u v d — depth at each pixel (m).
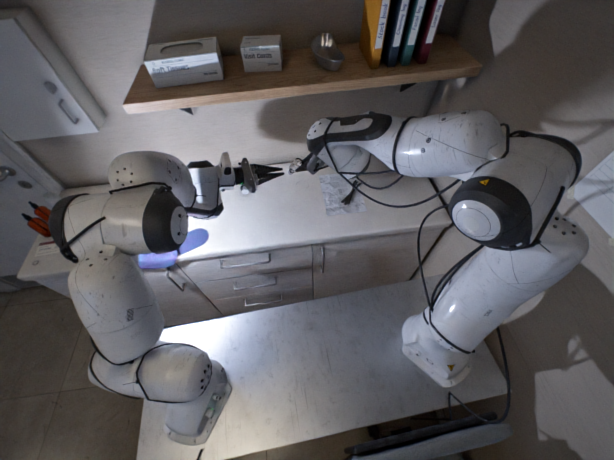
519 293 0.462
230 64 0.871
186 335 0.948
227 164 0.872
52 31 0.812
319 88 0.792
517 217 0.351
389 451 0.690
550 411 0.761
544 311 0.740
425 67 0.806
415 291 1.002
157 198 0.457
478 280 0.513
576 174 0.401
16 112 0.893
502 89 0.786
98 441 1.456
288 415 0.804
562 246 0.383
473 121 0.401
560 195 0.372
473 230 0.390
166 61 0.753
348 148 0.672
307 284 1.443
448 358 0.790
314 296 1.599
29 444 1.462
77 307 0.415
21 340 1.779
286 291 1.486
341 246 1.158
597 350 0.618
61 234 0.433
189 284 1.275
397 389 0.829
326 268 1.314
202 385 0.554
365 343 0.908
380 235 1.094
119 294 0.421
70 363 1.685
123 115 1.044
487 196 0.361
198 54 0.753
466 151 0.408
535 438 0.826
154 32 0.844
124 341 0.456
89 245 0.437
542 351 0.763
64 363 1.687
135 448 1.432
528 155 0.385
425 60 0.811
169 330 0.961
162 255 1.045
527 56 0.697
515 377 0.875
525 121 0.726
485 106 0.858
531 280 0.428
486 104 0.853
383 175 1.240
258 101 1.064
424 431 0.711
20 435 1.486
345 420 0.791
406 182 1.209
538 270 0.411
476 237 0.399
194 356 0.562
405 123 0.497
